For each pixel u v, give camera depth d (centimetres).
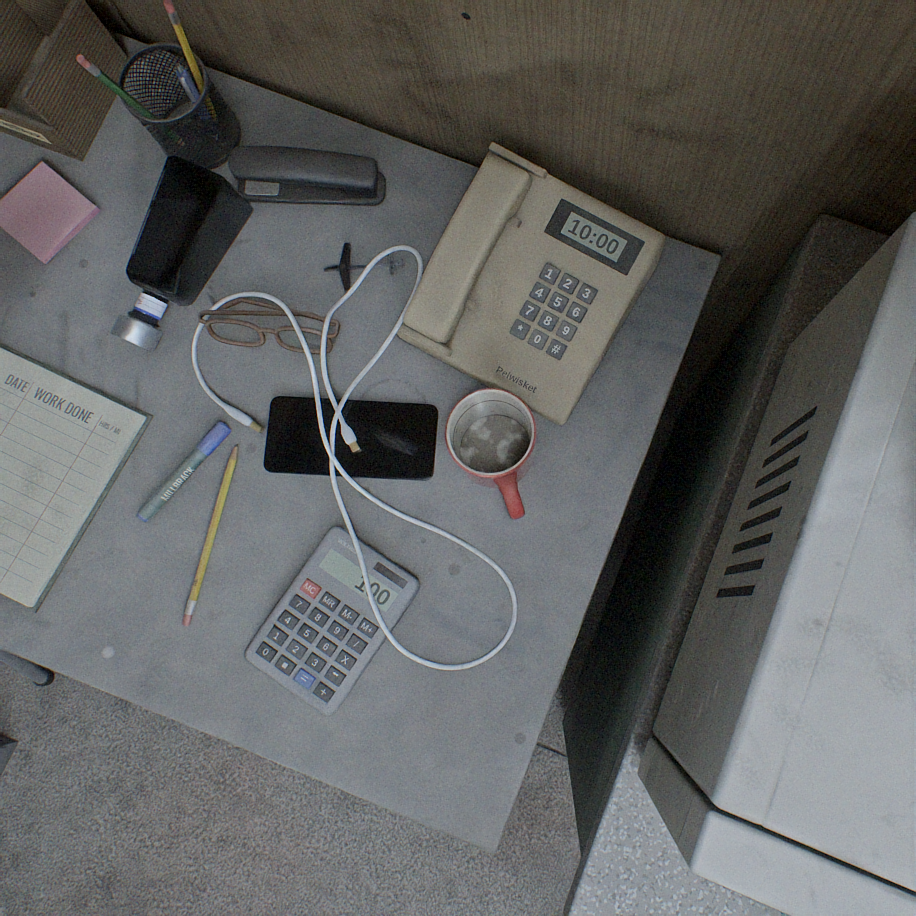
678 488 108.7
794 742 43.7
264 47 91.8
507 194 84.3
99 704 156.1
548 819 152.4
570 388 87.5
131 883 150.4
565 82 76.9
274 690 84.5
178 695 84.4
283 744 83.5
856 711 43.9
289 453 88.0
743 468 73.6
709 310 112.6
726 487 73.3
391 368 90.8
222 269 92.9
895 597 45.1
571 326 86.8
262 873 150.7
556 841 151.7
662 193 88.8
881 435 46.7
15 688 156.7
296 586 84.8
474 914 149.4
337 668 83.5
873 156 70.7
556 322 87.1
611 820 68.2
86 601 86.1
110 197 94.5
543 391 87.8
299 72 94.0
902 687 44.2
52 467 87.7
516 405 82.3
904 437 46.7
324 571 84.9
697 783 47.9
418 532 87.5
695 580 71.8
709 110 73.0
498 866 150.9
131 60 87.0
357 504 88.0
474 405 83.5
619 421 89.7
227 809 152.7
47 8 91.2
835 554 45.5
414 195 94.6
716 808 44.6
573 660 157.6
